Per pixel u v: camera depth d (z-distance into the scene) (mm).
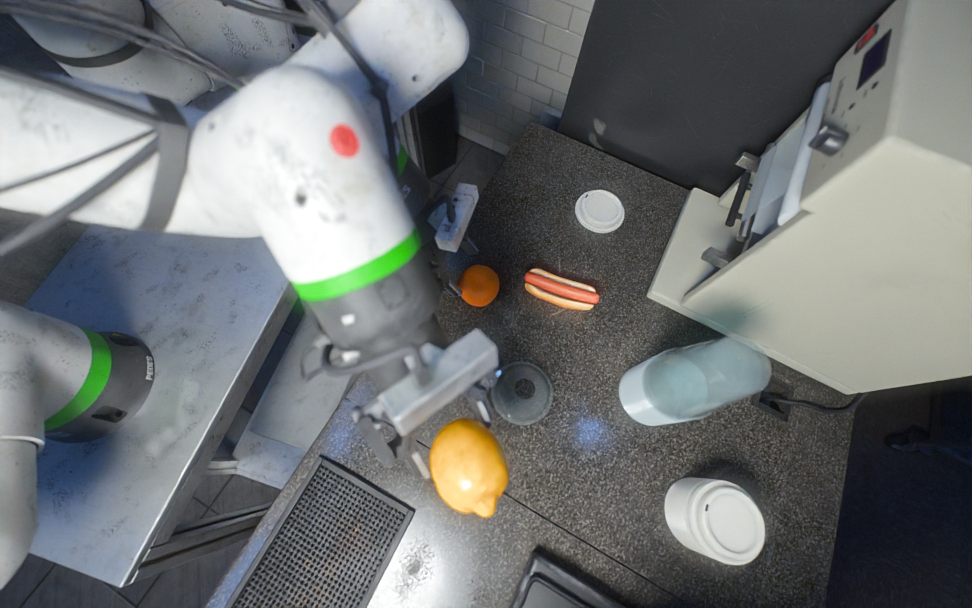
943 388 1391
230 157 245
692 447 612
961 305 410
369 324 292
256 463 1264
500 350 657
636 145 800
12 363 401
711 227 722
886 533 1403
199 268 654
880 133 335
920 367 509
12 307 434
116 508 519
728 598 539
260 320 625
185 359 596
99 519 514
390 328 297
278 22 621
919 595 1335
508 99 1673
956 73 355
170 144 277
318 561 531
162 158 276
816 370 622
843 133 380
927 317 442
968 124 331
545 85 1529
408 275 299
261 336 621
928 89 345
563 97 1533
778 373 663
